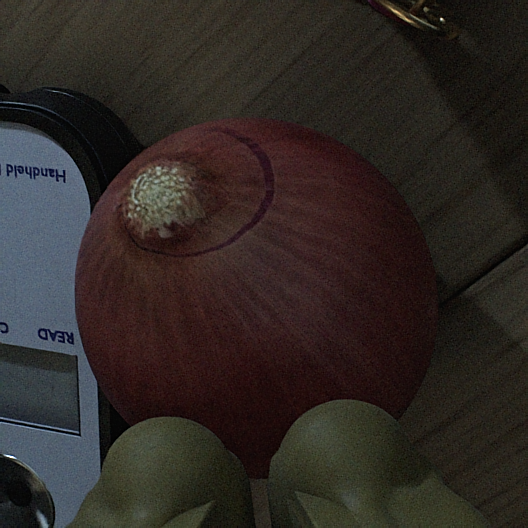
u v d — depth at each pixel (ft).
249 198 0.677
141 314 0.689
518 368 0.871
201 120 0.907
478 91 0.824
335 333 0.683
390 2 0.706
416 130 0.848
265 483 0.979
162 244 0.666
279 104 0.880
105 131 0.883
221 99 0.896
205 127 0.738
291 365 0.679
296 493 0.515
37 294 0.915
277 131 0.734
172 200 0.662
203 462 0.518
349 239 0.693
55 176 0.880
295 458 0.517
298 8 0.854
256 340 0.673
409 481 0.517
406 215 0.747
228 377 0.682
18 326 0.931
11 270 0.918
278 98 0.879
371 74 0.848
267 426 0.698
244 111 0.892
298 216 0.684
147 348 0.694
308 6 0.851
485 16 0.808
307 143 0.731
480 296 0.865
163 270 0.672
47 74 0.944
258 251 0.671
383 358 0.706
